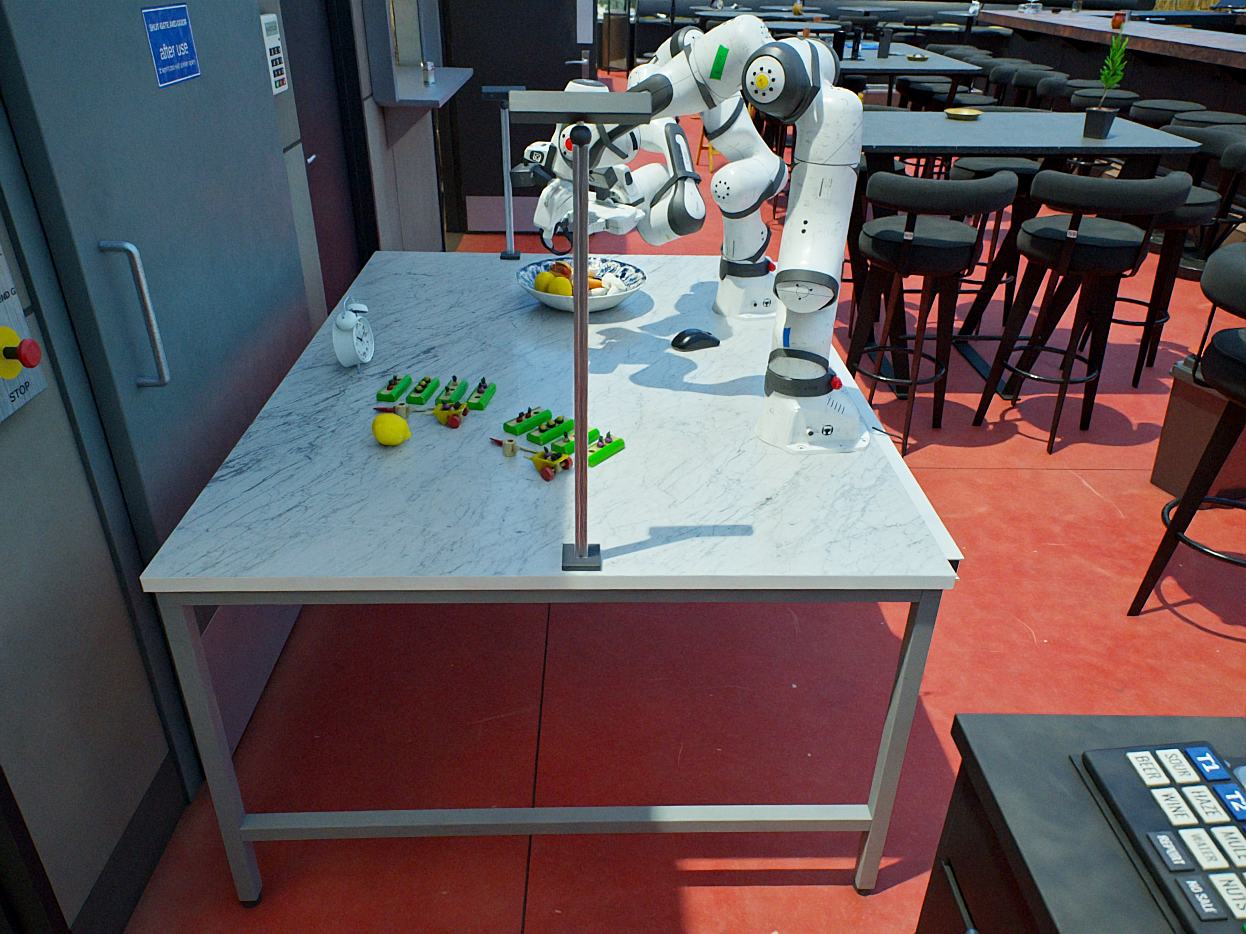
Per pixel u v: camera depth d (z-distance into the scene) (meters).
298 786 1.995
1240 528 2.995
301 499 1.559
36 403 1.422
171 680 1.846
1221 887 0.746
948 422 3.626
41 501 1.437
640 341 2.228
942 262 3.031
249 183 2.116
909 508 1.578
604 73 13.504
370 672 2.307
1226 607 2.629
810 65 1.474
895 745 1.599
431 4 4.388
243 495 1.566
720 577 1.397
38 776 1.444
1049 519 3.013
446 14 5.276
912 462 3.332
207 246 1.892
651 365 2.100
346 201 3.403
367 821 1.661
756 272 2.343
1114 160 7.334
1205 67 6.312
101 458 1.580
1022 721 0.933
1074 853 0.799
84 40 1.456
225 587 1.374
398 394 1.911
